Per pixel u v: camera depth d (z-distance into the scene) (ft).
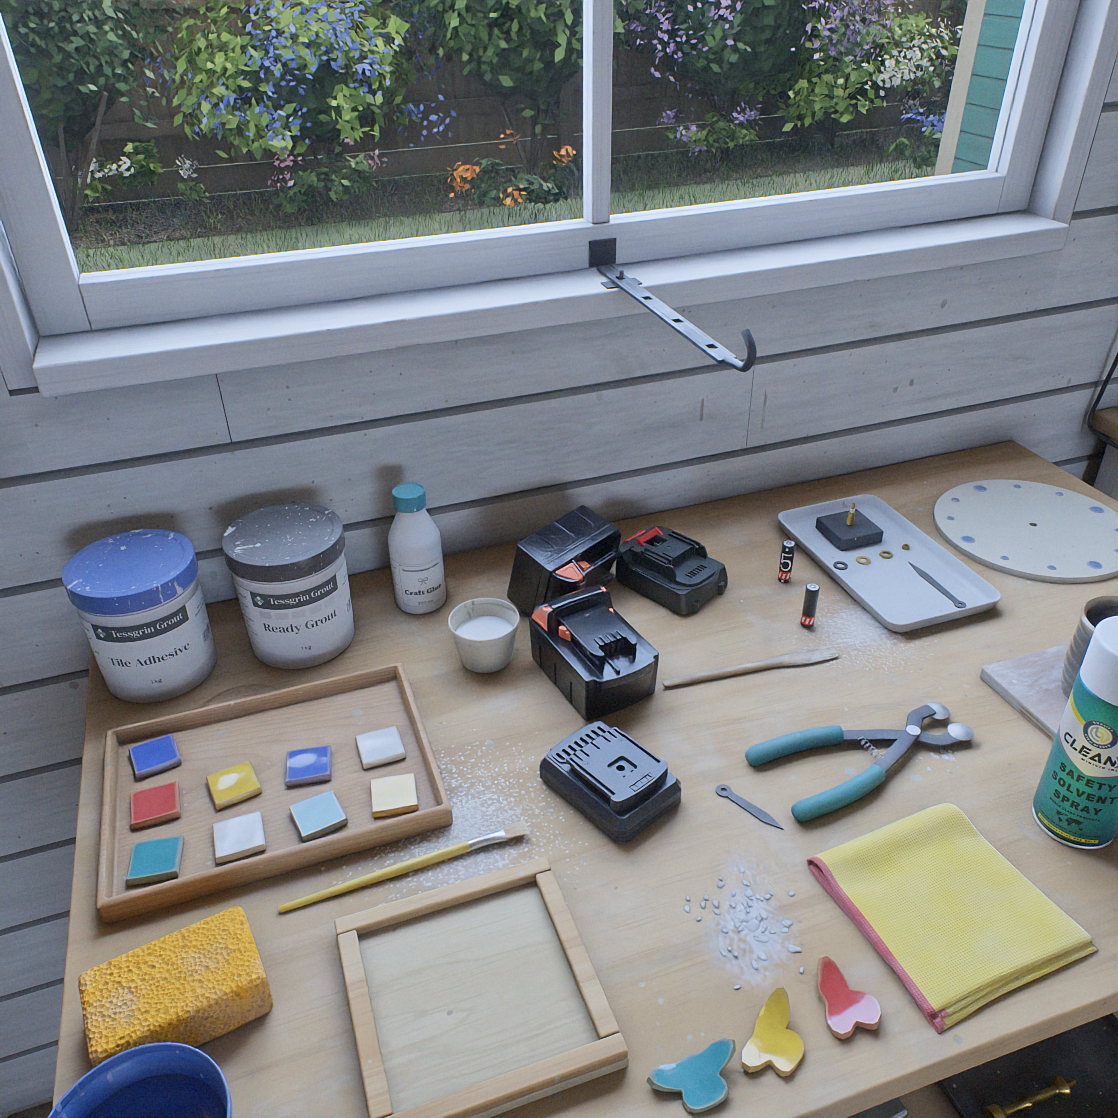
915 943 2.294
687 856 2.541
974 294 3.975
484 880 2.420
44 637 3.398
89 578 2.924
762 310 3.679
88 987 2.128
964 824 2.578
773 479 4.130
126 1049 2.030
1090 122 3.734
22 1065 4.440
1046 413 4.467
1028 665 3.089
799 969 2.268
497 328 3.255
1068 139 3.768
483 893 2.406
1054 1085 3.862
